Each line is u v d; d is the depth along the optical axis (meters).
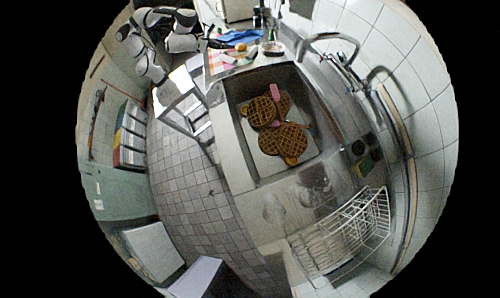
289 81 0.713
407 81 0.153
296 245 0.291
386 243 0.214
